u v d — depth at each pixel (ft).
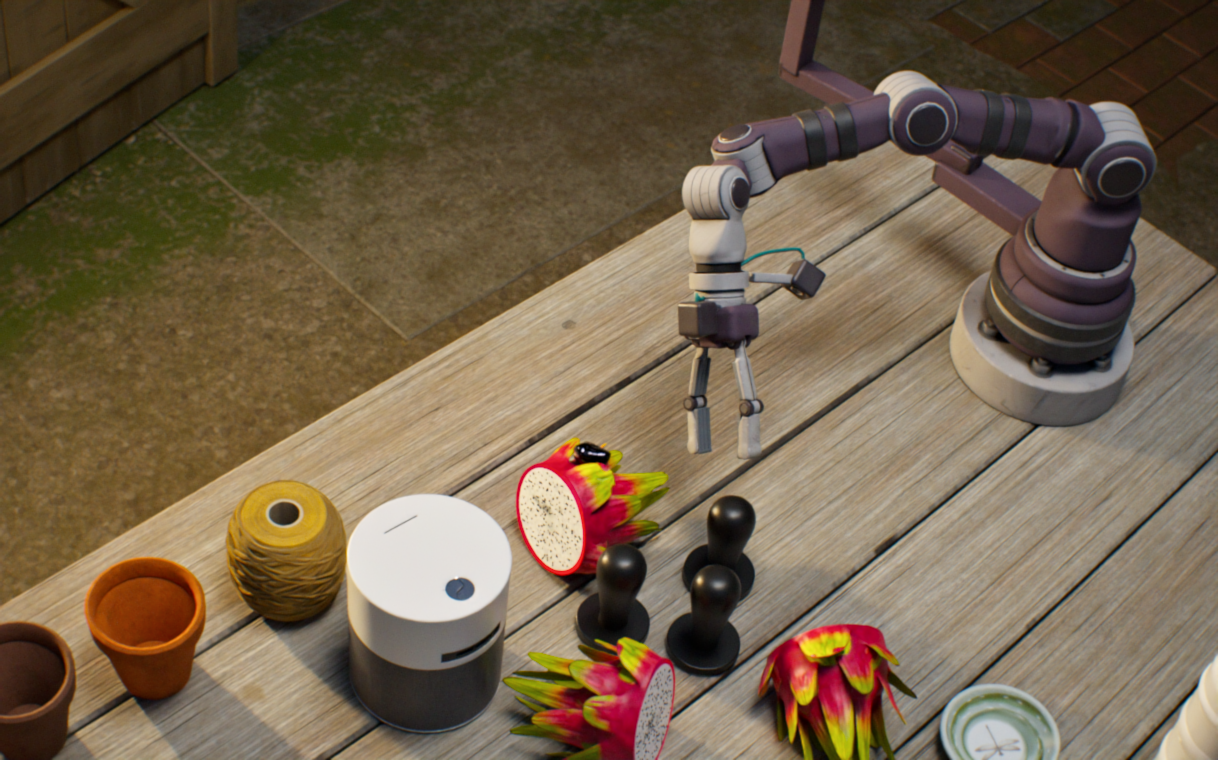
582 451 4.603
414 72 10.493
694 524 4.904
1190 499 5.140
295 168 9.781
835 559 4.862
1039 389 5.195
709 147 10.245
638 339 5.391
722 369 5.336
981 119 4.695
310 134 10.001
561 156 10.059
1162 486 5.165
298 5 10.887
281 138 9.954
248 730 4.301
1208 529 5.062
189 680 4.384
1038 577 4.878
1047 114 4.743
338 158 9.873
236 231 9.379
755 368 5.352
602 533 4.597
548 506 4.660
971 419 5.286
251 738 4.285
